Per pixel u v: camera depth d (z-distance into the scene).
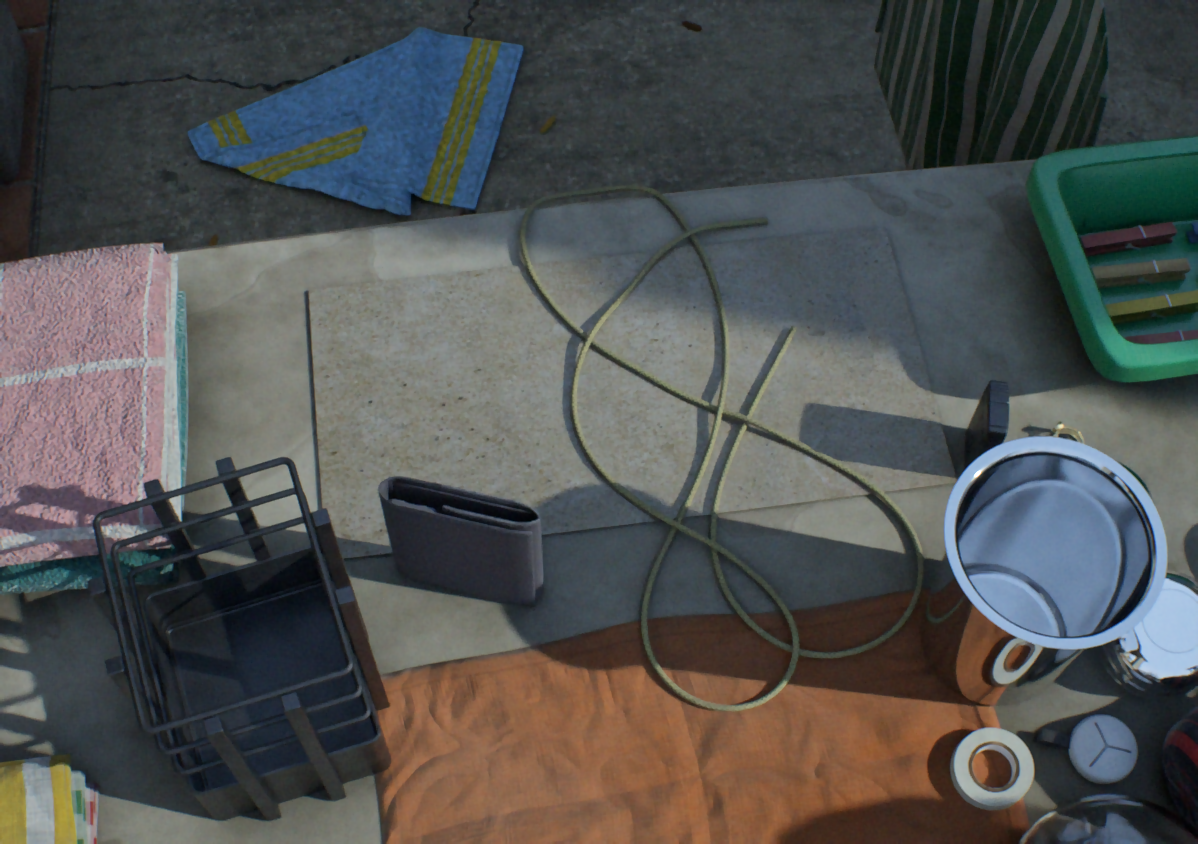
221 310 1.024
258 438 0.979
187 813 0.863
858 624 0.926
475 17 2.207
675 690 0.901
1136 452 0.985
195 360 1.005
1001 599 0.934
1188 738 0.843
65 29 2.195
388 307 1.024
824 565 0.945
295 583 0.916
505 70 2.153
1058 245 0.979
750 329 1.021
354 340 1.012
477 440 0.979
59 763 0.840
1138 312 1.016
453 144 2.089
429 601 0.929
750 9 2.225
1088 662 0.917
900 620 0.924
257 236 2.020
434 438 0.979
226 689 0.890
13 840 0.815
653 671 0.910
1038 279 1.047
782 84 2.157
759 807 0.872
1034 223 1.070
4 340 0.920
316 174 2.051
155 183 2.060
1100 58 1.192
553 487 0.964
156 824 0.860
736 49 2.187
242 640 0.905
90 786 0.860
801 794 0.876
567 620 0.925
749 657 0.915
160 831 0.858
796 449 0.980
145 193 2.052
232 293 1.030
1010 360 1.016
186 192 2.053
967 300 1.038
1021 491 0.862
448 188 2.054
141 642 0.816
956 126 1.518
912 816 0.871
